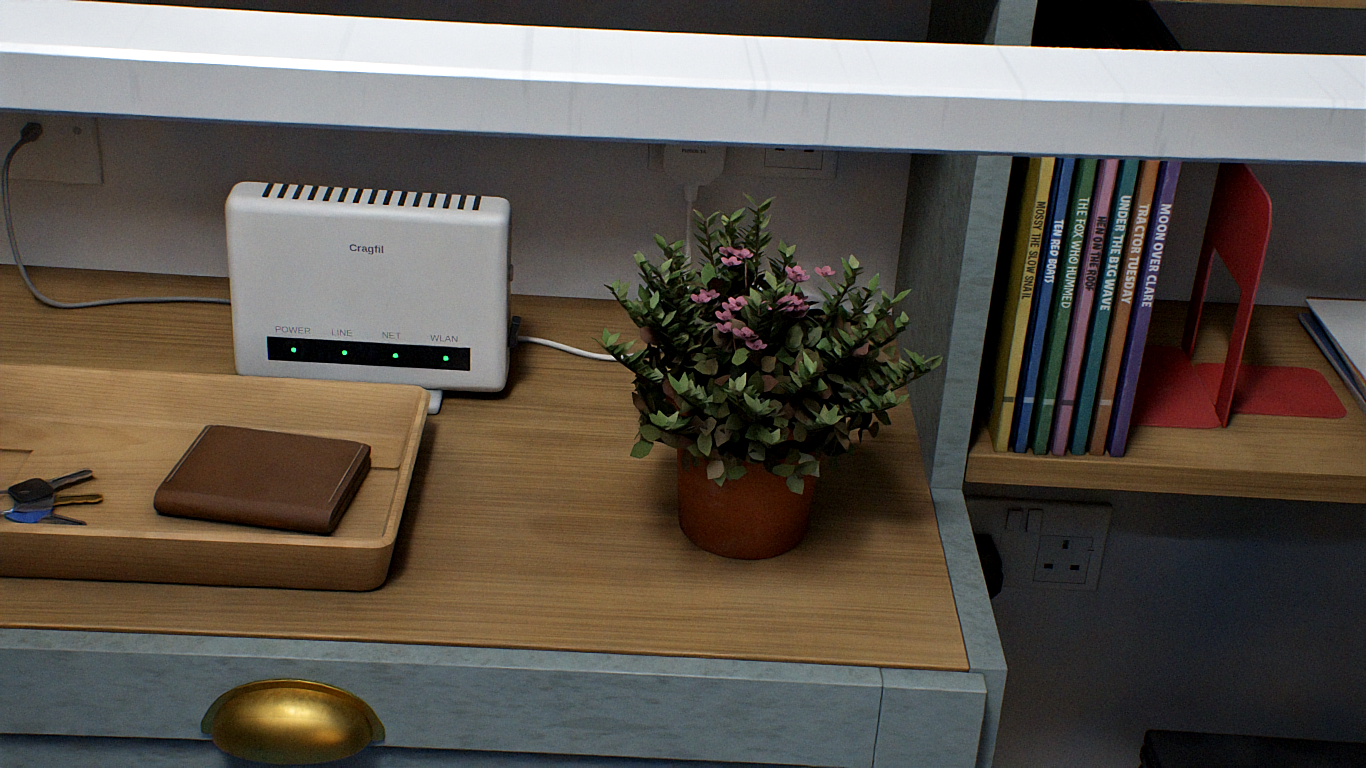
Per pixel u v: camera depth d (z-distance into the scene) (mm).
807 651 1100
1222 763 1545
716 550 1180
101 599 1105
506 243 1280
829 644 1107
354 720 1077
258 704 1070
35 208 1469
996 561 1579
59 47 427
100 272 1486
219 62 429
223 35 441
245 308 1298
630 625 1112
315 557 1105
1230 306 1498
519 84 434
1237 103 445
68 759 1112
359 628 1094
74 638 1075
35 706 1084
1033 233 1195
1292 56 475
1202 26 1402
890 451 1313
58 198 1466
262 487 1177
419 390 1268
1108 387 1250
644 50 452
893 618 1135
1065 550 1605
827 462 1294
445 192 1462
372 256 1280
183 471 1189
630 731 1094
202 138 1442
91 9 450
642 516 1218
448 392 1350
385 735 1095
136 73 429
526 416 1326
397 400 1269
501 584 1141
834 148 446
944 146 446
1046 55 467
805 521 1193
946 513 1245
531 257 1488
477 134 440
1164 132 447
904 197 1464
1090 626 1652
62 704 1084
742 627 1117
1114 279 1213
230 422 1272
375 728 1090
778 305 1076
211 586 1122
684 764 1115
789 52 458
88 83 429
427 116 436
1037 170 1180
